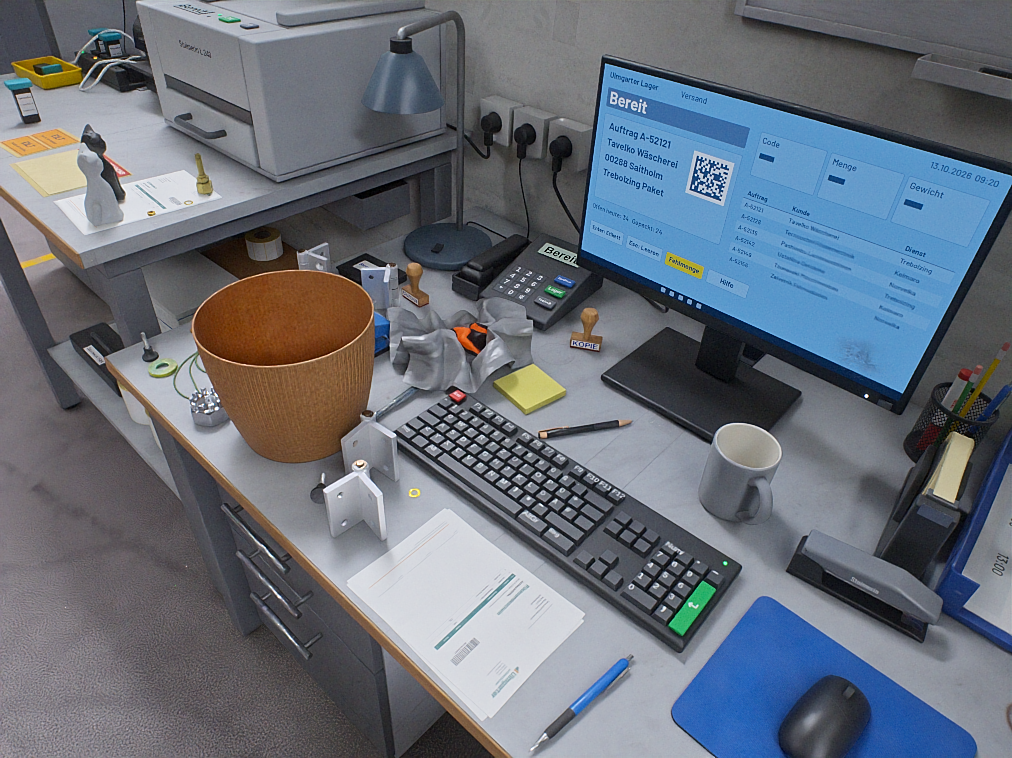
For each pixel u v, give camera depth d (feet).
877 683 2.173
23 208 3.374
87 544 5.289
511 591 2.389
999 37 2.483
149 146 4.078
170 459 4.103
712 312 3.093
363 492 2.476
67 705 4.309
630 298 3.993
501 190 4.656
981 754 2.018
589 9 3.616
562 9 3.725
